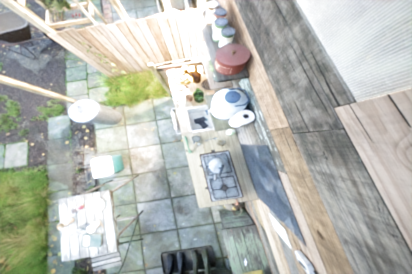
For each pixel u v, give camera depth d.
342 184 0.340
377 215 0.282
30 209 1.846
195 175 1.152
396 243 0.262
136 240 1.691
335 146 0.332
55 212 1.936
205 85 1.347
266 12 0.443
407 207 0.233
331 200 0.387
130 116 2.232
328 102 0.321
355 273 0.373
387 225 0.269
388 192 0.254
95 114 1.671
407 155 0.217
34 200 1.933
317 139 0.378
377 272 0.313
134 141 2.131
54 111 2.293
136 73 2.344
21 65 2.573
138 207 1.905
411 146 0.210
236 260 1.357
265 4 0.438
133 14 2.752
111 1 1.204
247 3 0.533
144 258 1.759
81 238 1.214
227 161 1.088
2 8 2.957
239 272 1.333
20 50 2.491
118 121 2.177
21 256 1.792
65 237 1.219
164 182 1.968
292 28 0.361
